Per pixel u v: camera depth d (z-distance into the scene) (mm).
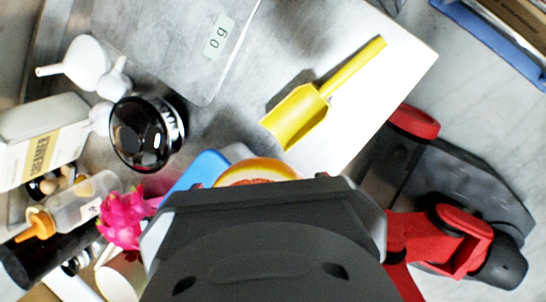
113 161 614
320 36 416
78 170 662
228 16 425
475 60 1078
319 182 169
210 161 427
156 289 80
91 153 630
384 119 423
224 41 438
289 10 418
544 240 1172
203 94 475
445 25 1077
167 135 462
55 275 862
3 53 490
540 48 825
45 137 499
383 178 1132
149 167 482
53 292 905
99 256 737
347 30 403
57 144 542
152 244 154
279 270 70
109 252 713
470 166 1039
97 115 534
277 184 170
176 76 481
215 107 500
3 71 514
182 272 80
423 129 1033
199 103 482
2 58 495
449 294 1392
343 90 429
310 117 447
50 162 560
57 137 528
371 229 159
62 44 570
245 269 70
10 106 579
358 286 72
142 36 479
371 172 1140
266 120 452
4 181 473
